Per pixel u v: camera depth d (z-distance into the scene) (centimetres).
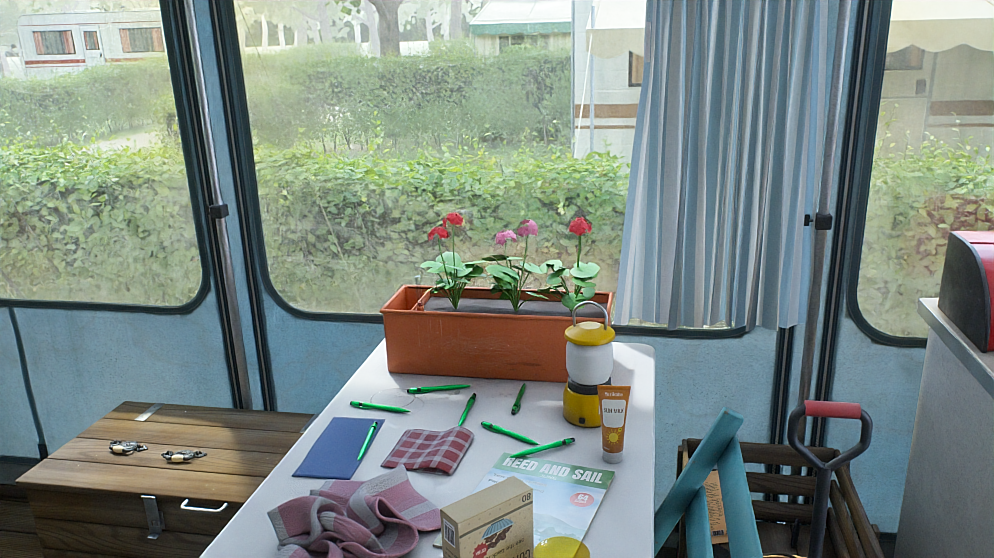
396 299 183.5
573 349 149.7
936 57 605.0
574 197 436.6
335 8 3685.2
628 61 650.9
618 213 430.6
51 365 242.6
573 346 149.9
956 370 156.5
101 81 1596.6
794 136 175.6
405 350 176.4
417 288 189.3
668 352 202.7
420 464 139.8
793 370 197.1
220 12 195.8
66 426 249.1
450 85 1245.2
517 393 167.6
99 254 506.7
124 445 206.1
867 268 388.9
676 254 183.0
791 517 202.0
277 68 2263.4
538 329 168.6
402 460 142.5
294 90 1243.8
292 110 1231.2
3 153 496.7
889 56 608.5
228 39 197.9
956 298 162.1
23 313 238.9
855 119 175.8
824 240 181.3
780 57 171.6
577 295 171.6
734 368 200.4
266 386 228.5
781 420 201.6
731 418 127.2
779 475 199.2
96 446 207.3
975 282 152.9
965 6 471.7
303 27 4203.4
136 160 497.2
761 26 166.3
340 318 218.1
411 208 438.1
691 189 182.5
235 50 198.3
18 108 1364.8
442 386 169.7
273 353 225.1
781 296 187.4
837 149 178.6
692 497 133.0
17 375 246.7
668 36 174.6
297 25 4054.7
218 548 120.6
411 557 117.2
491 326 170.5
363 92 1263.9
